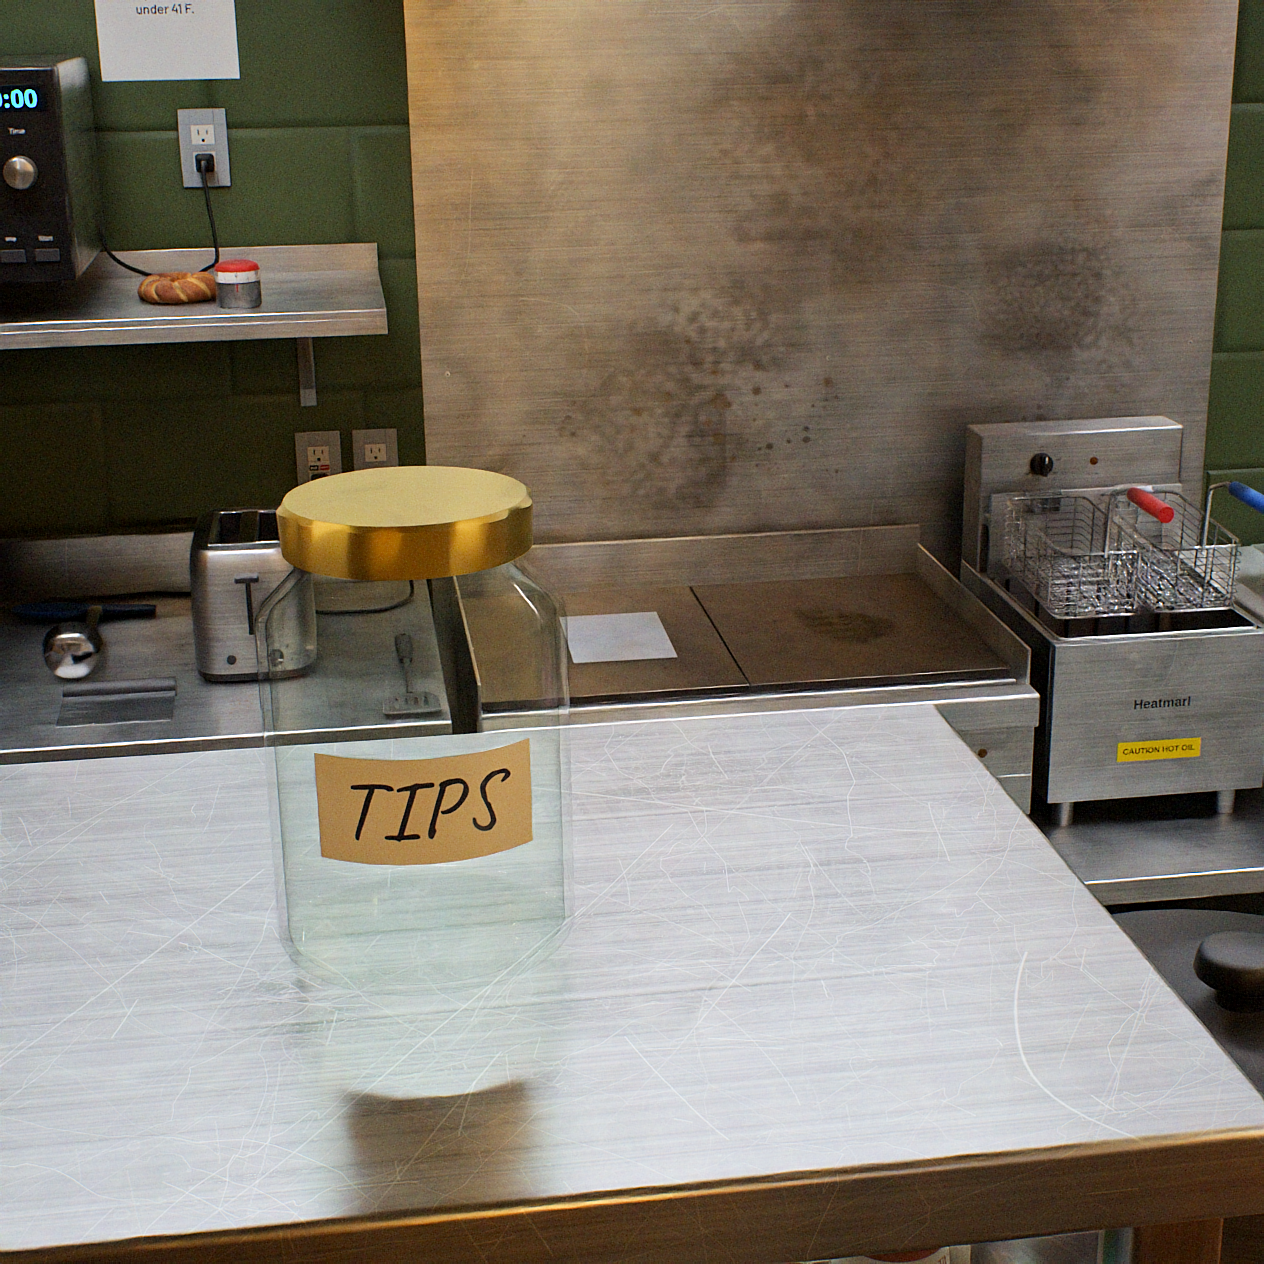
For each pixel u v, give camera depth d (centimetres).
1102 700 296.3
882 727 73.5
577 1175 46.5
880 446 332.6
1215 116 323.9
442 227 310.9
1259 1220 75.9
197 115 300.0
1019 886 60.7
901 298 325.4
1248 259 332.4
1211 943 84.5
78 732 261.7
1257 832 301.4
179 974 56.1
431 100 304.8
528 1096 49.8
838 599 322.0
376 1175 46.6
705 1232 46.4
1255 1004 83.7
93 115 298.2
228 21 296.9
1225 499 345.1
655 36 306.8
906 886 60.8
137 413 312.8
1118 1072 50.4
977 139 319.2
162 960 56.9
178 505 318.2
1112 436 323.8
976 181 321.3
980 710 278.2
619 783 68.8
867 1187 46.7
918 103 316.0
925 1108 49.0
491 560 52.3
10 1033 53.1
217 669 277.5
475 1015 53.7
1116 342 333.2
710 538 328.6
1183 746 300.6
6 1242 44.3
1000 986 54.8
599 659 295.2
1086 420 330.0
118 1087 50.4
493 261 313.6
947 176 320.3
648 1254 46.3
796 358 325.8
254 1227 44.8
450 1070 51.0
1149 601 306.2
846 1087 49.9
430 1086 50.3
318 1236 44.9
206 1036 52.8
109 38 295.2
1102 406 336.4
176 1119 49.0
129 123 299.4
